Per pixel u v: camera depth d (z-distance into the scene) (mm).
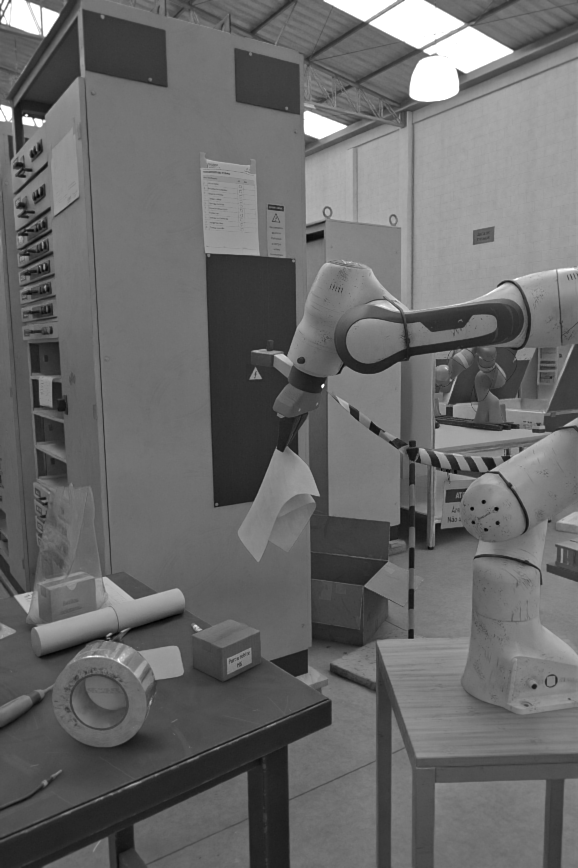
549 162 13245
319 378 1105
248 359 2377
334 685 2811
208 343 2289
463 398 7207
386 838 1407
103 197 2048
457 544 4747
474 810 2046
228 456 2373
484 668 1139
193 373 2270
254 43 2270
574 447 1023
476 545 4716
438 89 8229
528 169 13654
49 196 2344
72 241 2162
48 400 2613
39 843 798
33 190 2519
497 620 1120
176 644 1269
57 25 2143
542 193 13434
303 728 1036
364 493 4377
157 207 2143
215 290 2280
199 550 2351
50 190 2323
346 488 4291
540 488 1037
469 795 2114
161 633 1319
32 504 3266
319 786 2169
